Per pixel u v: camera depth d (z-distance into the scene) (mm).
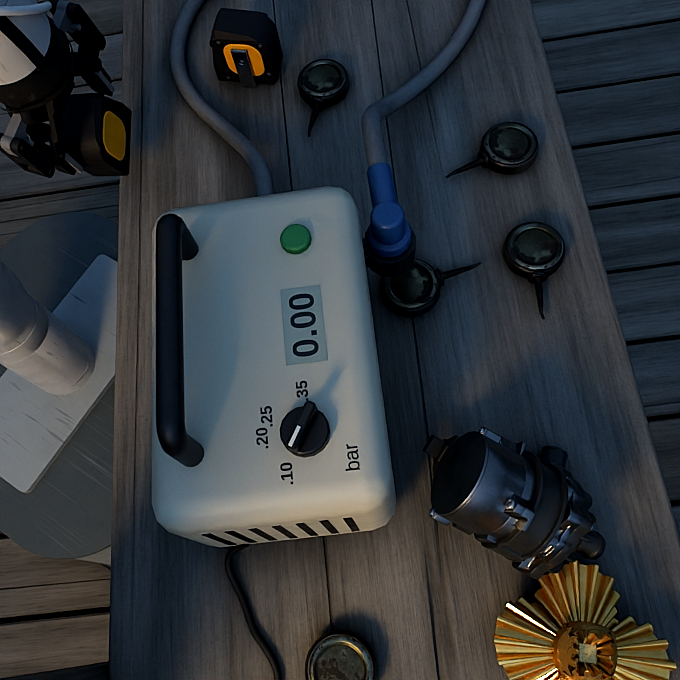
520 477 497
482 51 763
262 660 560
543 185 693
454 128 730
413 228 691
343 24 800
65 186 1532
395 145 730
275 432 474
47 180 1544
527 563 513
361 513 467
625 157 1404
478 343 639
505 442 541
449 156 717
